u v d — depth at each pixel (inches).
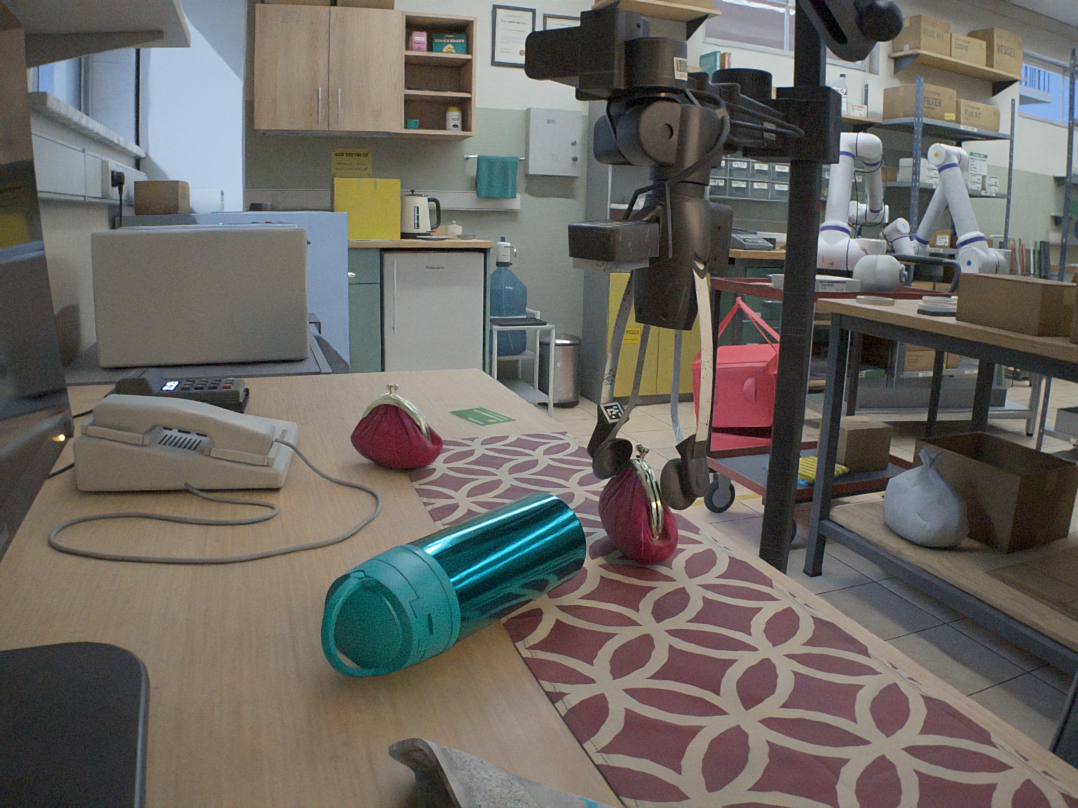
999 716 62.42
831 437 88.58
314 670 18.13
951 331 69.00
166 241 51.85
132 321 52.17
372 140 161.37
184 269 52.64
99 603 20.48
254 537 25.73
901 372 193.81
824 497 90.13
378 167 162.99
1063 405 189.25
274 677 17.71
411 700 17.15
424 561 18.15
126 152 81.39
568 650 19.40
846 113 187.89
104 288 51.07
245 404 42.68
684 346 178.43
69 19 36.34
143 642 18.72
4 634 18.26
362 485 30.73
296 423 40.21
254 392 46.96
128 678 16.08
